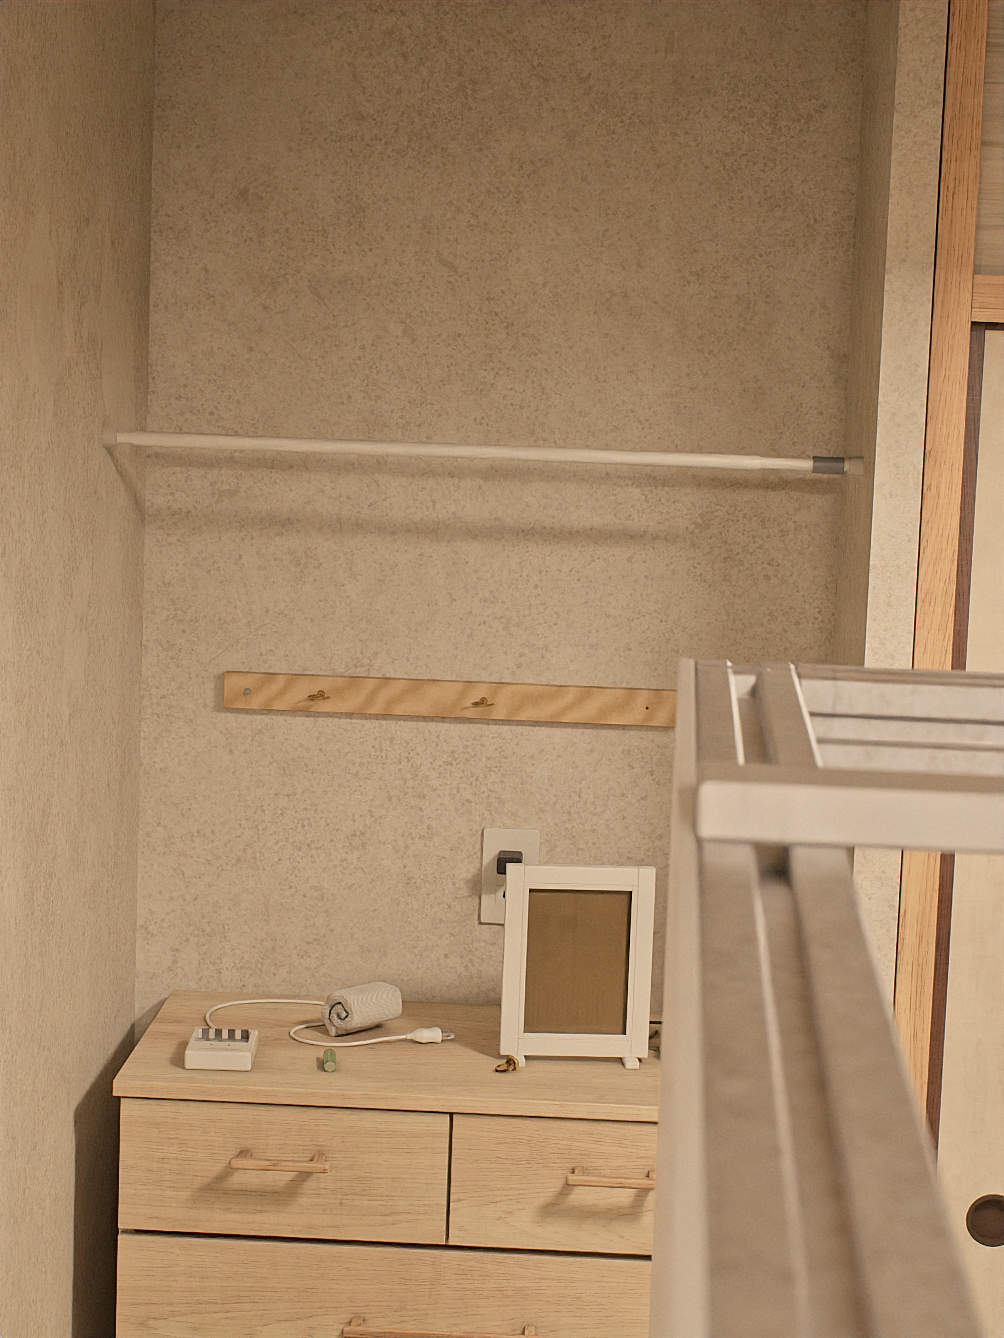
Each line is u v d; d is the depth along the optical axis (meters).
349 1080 3.217
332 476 3.525
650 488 3.510
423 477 3.520
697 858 0.752
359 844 3.582
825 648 3.525
